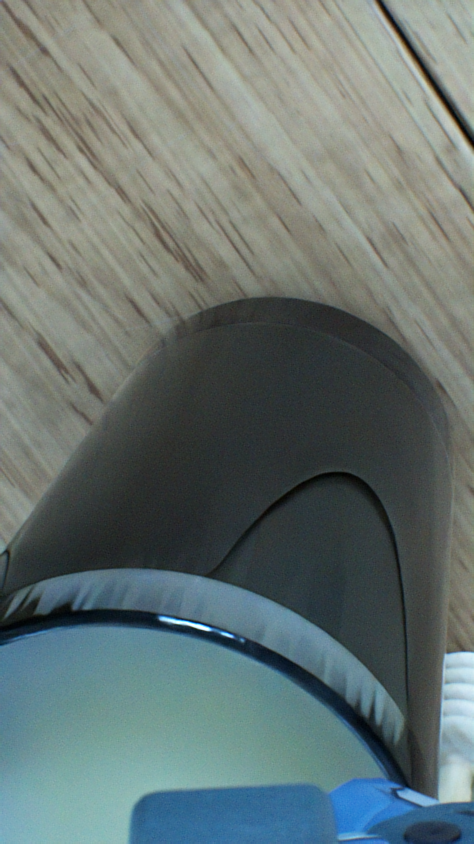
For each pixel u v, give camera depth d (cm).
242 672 31.1
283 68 39.2
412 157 39.5
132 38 39.4
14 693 31.8
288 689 31.1
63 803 32.5
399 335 40.9
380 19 38.6
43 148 40.5
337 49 38.9
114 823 32.5
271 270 40.8
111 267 41.2
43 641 31.4
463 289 40.4
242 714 31.4
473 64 38.7
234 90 39.5
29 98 40.2
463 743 41.2
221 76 39.4
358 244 40.3
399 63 38.9
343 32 38.8
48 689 31.7
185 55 39.4
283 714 31.3
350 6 38.6
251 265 40.8
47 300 41.7
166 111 39.9
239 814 16.2
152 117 39.9
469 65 38.7
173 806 16.4
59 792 32.4
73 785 32.3
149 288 41.3
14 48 39.8
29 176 40.8
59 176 40.7
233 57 39.3
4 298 41.8
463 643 43.3
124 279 41.3
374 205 40.0
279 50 39.1
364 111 39.3
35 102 40.2
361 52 38.9
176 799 16.6
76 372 42.2
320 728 31.3
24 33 39.7
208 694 31.4
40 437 42.9
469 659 43.1
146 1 39.1
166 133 40.0
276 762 31.7
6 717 32.0
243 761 31.7
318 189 40.0
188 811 16.3
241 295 41.1
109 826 32.5
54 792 32.4
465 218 39.8
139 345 41.8
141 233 40.9
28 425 42.8
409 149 39.5
